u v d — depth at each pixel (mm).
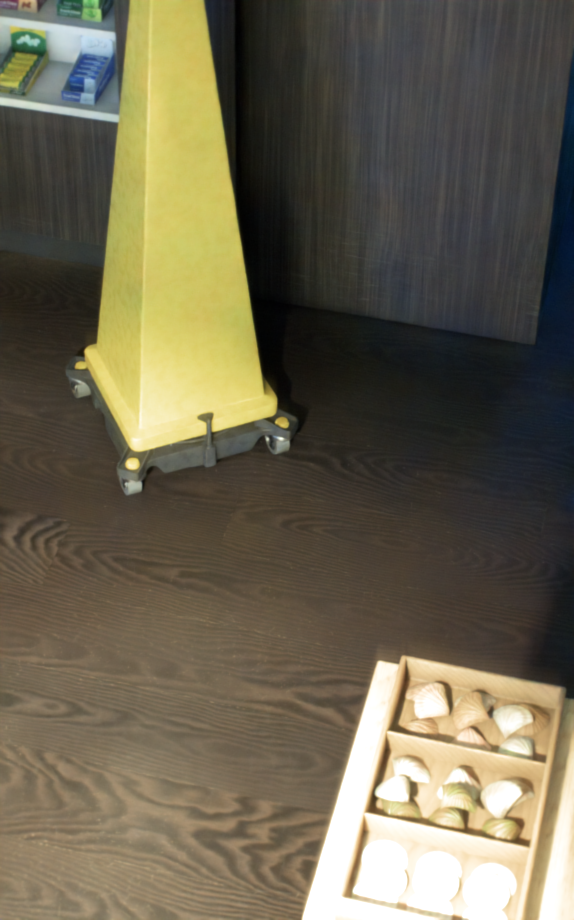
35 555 3605
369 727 2219
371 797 2126
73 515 3688
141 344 3544
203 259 3489
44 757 3243
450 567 3596
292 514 3698
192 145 3343
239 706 3334
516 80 3676
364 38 3701
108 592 3536
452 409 3938
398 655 3428
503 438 3872
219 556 3610
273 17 3721
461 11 3608
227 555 3612
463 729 2209
